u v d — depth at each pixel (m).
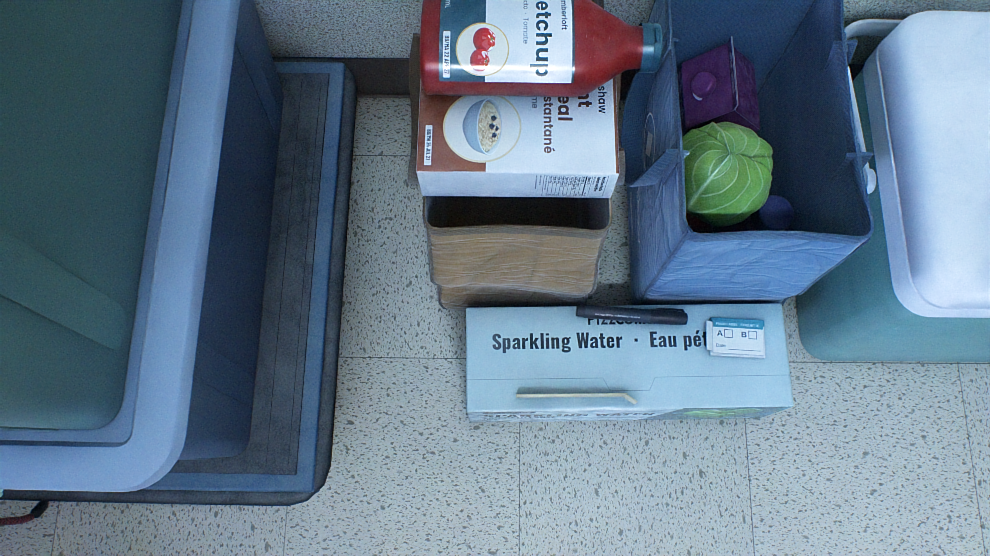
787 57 1.007
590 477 1.026
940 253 0.728
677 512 1.013
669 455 1.034
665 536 1.005
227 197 0.727
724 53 0.938
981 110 0.767
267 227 0.893
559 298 0.983
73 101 0.466
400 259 1.111
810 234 0.754
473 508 1.015
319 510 1.014
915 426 1.044
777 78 1.037
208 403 0.687
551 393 0.932
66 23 0.453
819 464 1.030
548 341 0.950
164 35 0.610
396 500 1.018
